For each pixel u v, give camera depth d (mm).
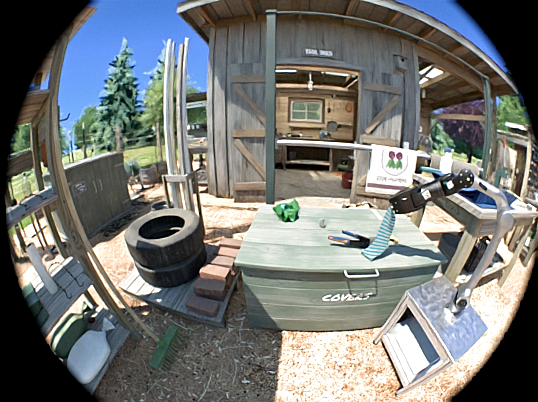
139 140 18621
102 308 713
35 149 344
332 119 4864
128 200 2385
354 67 2035
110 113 15501
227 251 1348
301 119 5092
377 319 824
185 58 1230
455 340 304
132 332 671
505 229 249
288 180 4028
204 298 973
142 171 3597
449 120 14852
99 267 469
